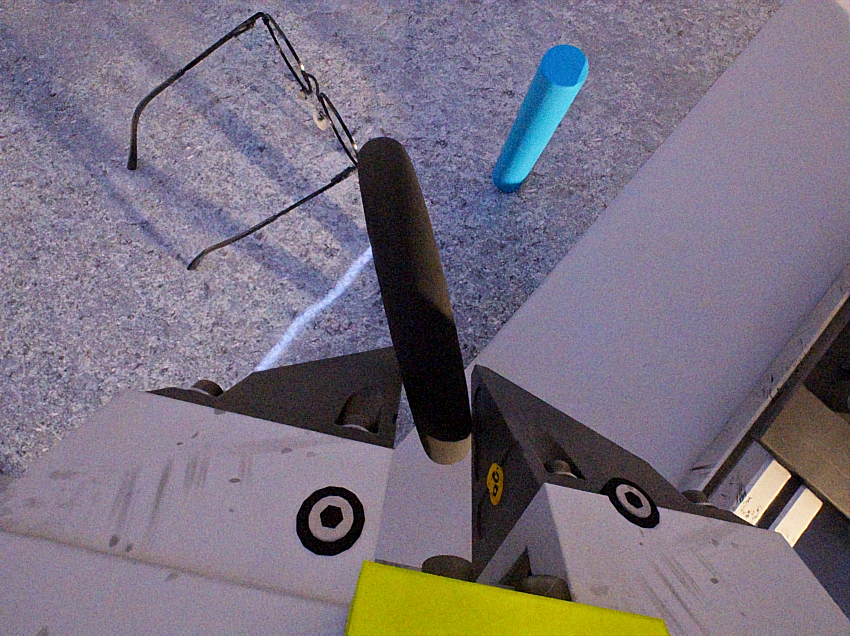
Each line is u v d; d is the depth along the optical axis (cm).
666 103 25.0
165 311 23.5
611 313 23.6
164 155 24.6
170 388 5.6
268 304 23.5
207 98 25.0
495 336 23.5
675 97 25.0
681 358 23.3
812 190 24.5
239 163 24.5
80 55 25.4
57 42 25.5
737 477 19.5
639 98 25.0
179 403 5.0
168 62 25.3
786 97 25.2
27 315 23.4
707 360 23.3
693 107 25.0
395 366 9.5
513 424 7.6
